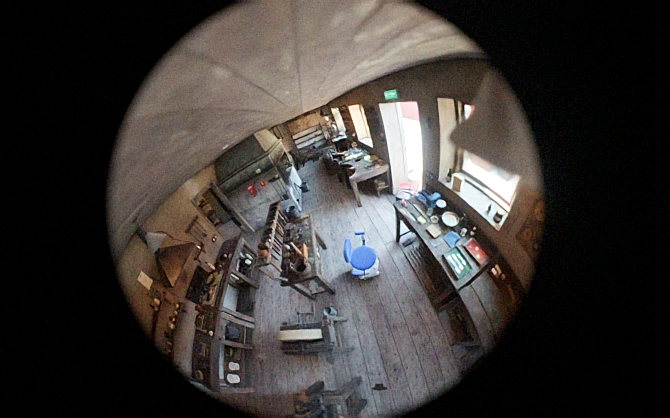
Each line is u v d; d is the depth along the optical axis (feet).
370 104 7.303
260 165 10.109
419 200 5.269
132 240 2.244
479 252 2.617
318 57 1.361
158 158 1.135
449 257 3.125
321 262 7.445
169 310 2.825
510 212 1.574
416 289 4.990
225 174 10.189
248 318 5.895
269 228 5.078
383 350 3.566
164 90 0.341
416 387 1.602
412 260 6.122
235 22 0.239
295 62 1.297
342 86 5.239
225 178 9.882
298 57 1.172
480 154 0.441
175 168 2.428
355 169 9.977
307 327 3.514
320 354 4.169
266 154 9.564
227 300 6.837
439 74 2.125
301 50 1.008
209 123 1.767
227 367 3.208
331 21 0.550
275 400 2.165
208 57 0.413
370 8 0.351
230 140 5.664
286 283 4.793
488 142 0.384
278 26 0.464
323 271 6.995
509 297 1.048
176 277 3.421
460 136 0.589
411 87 3.566
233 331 4.789
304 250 5.391
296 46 0.888
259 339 5.212
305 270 4.608
